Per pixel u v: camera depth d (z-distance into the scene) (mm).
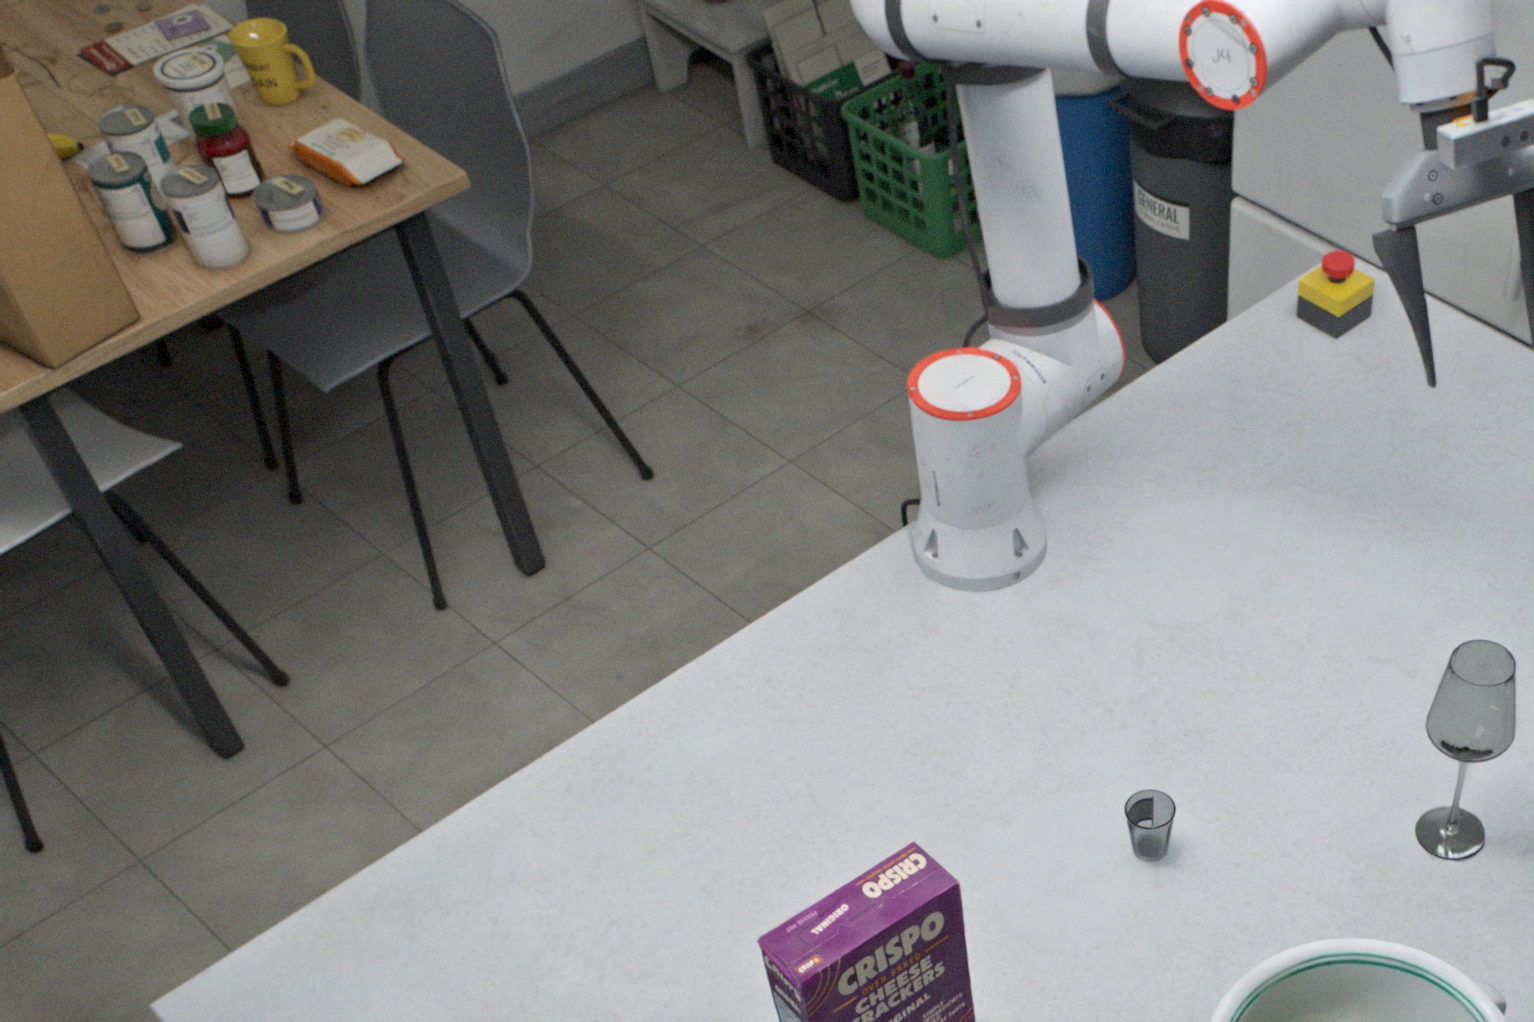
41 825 2961
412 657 3190
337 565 3321
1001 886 1799
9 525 2679
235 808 2987
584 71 4134
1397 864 1822
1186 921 1777
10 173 2290
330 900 1777
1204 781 1881
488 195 3091
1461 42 1417
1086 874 1809
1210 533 2099
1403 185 1478
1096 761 1895
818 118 4022
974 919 1775
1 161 2276
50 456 2559
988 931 1767
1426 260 2639
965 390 1900
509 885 1791
